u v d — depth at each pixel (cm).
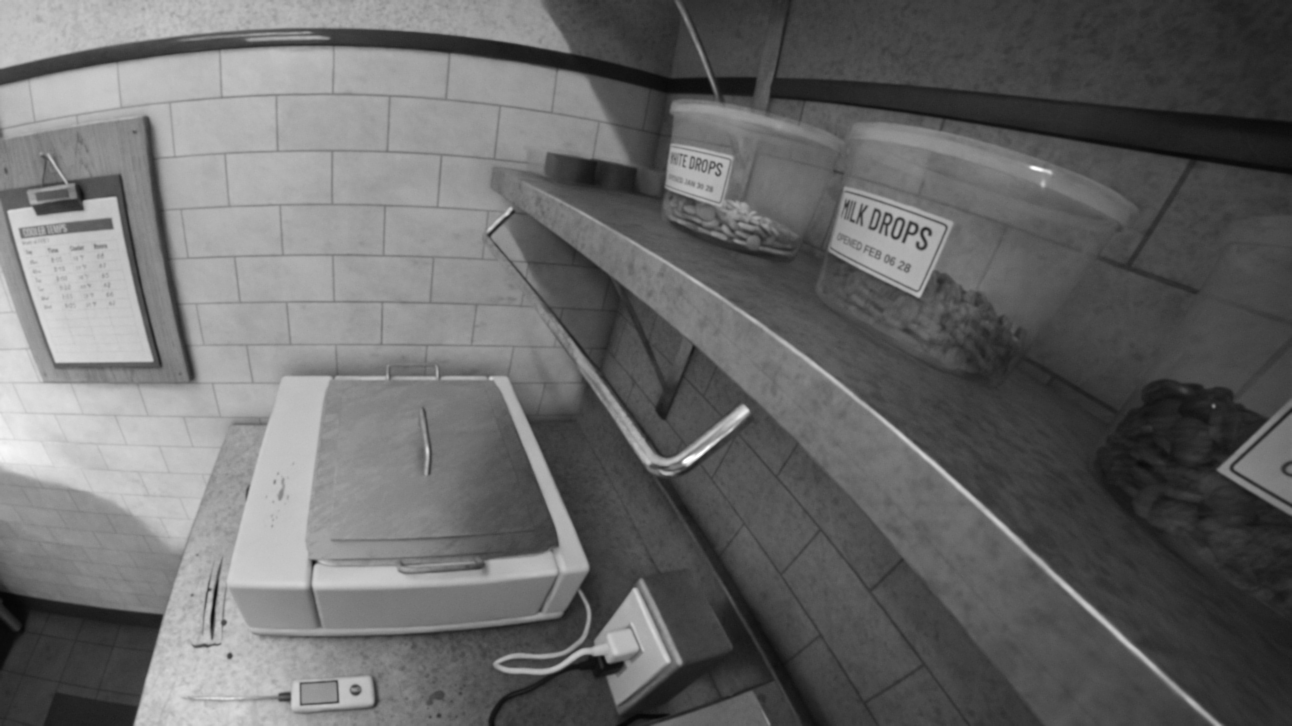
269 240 60.7
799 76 31.6
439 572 39.4
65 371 65.5
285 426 58.7
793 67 32.1
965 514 7.1
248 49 46.0
